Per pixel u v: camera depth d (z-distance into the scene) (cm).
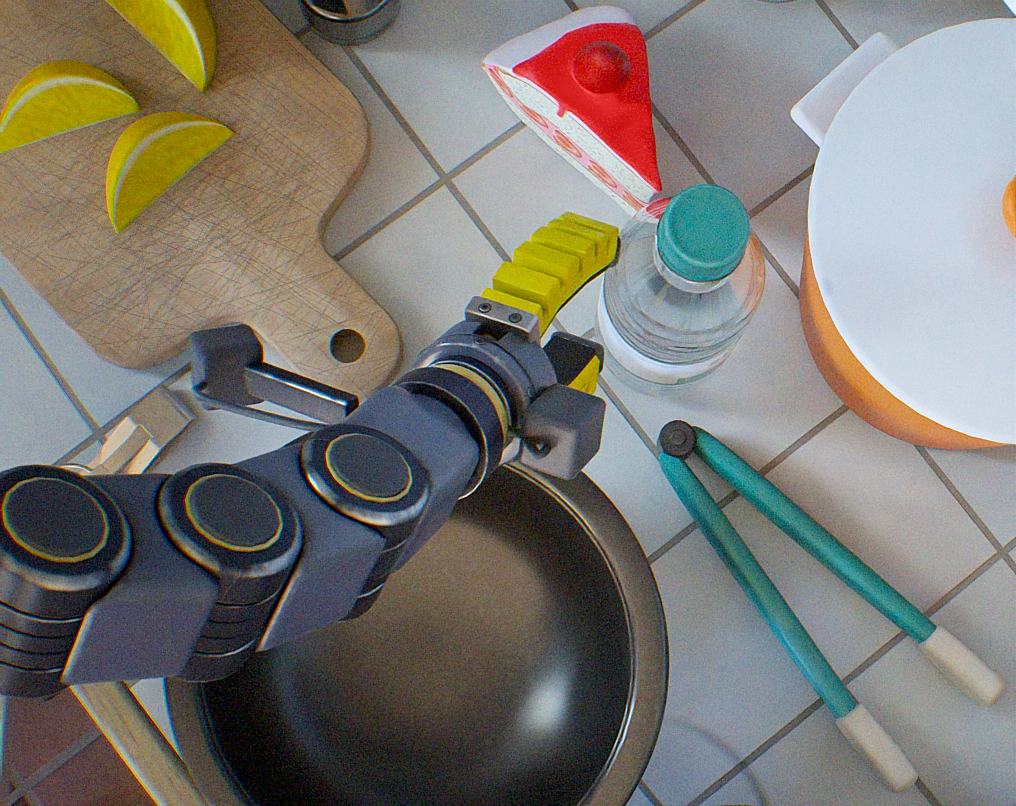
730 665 94.0
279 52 93.5
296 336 91.2
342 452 62.5
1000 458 98.3
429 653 90.0
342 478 61.9
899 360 81.9
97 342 89.4
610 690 87.6
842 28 100.9
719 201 75.9
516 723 89.6
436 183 95.6
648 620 85.0
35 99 89.0
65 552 53.5
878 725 91.9
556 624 90.2
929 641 93.4
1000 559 97.4
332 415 70.7
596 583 88.2
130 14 92.0
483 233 95.6
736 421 96.2
